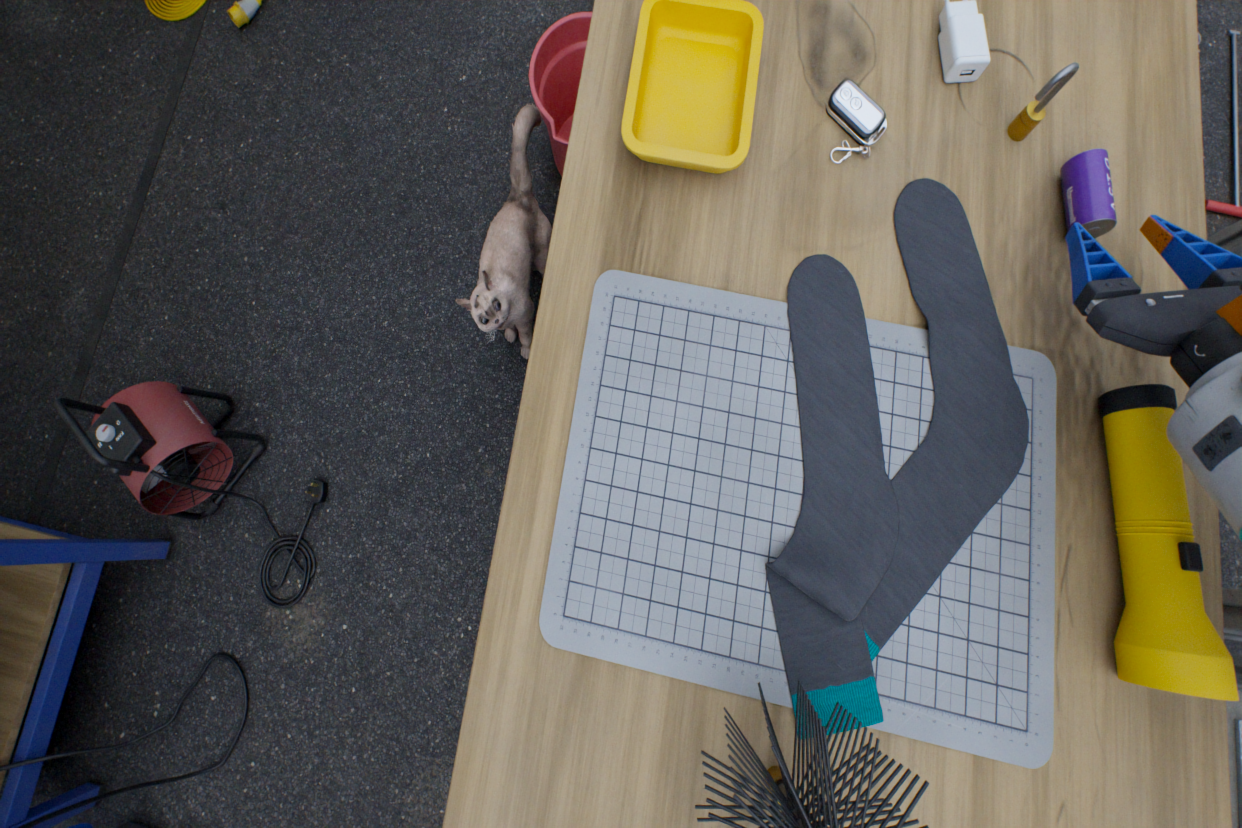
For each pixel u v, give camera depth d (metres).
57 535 1.153
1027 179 0.469
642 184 0.485
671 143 0.487
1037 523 0.415
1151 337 0.353
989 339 0.439
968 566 0.412
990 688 0.396
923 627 0.405
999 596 0.407
